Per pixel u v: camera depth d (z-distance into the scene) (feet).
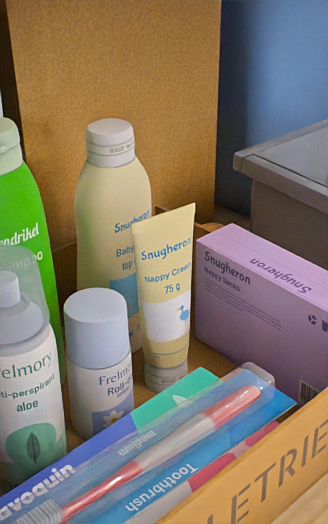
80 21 1.904
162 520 1.297
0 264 1.650
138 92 2.126
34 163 1.985
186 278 1.795
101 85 2.026
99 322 1.602
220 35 2.412
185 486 1.470
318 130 2.291
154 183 2.310
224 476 1.379
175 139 2.294
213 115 2.371
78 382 1.691
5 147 1.542
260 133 2.472
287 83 2.411
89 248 1.850
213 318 1.998
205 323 2.033
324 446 1.642
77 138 2.041
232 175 2.604
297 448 1.551
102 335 1.617
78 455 1.538
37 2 1.806
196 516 1.361
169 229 1.722
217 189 2.684
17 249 1.658
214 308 1.979
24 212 1.635
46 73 1.900
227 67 2.440
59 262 2.040
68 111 1.987
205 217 2.535
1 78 1.949
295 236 2.142
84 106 2.015
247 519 1.510
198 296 2.014
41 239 1.701
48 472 1.501
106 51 1.994
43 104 1.930
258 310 1.850
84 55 1.954
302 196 2.011
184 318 1.828
